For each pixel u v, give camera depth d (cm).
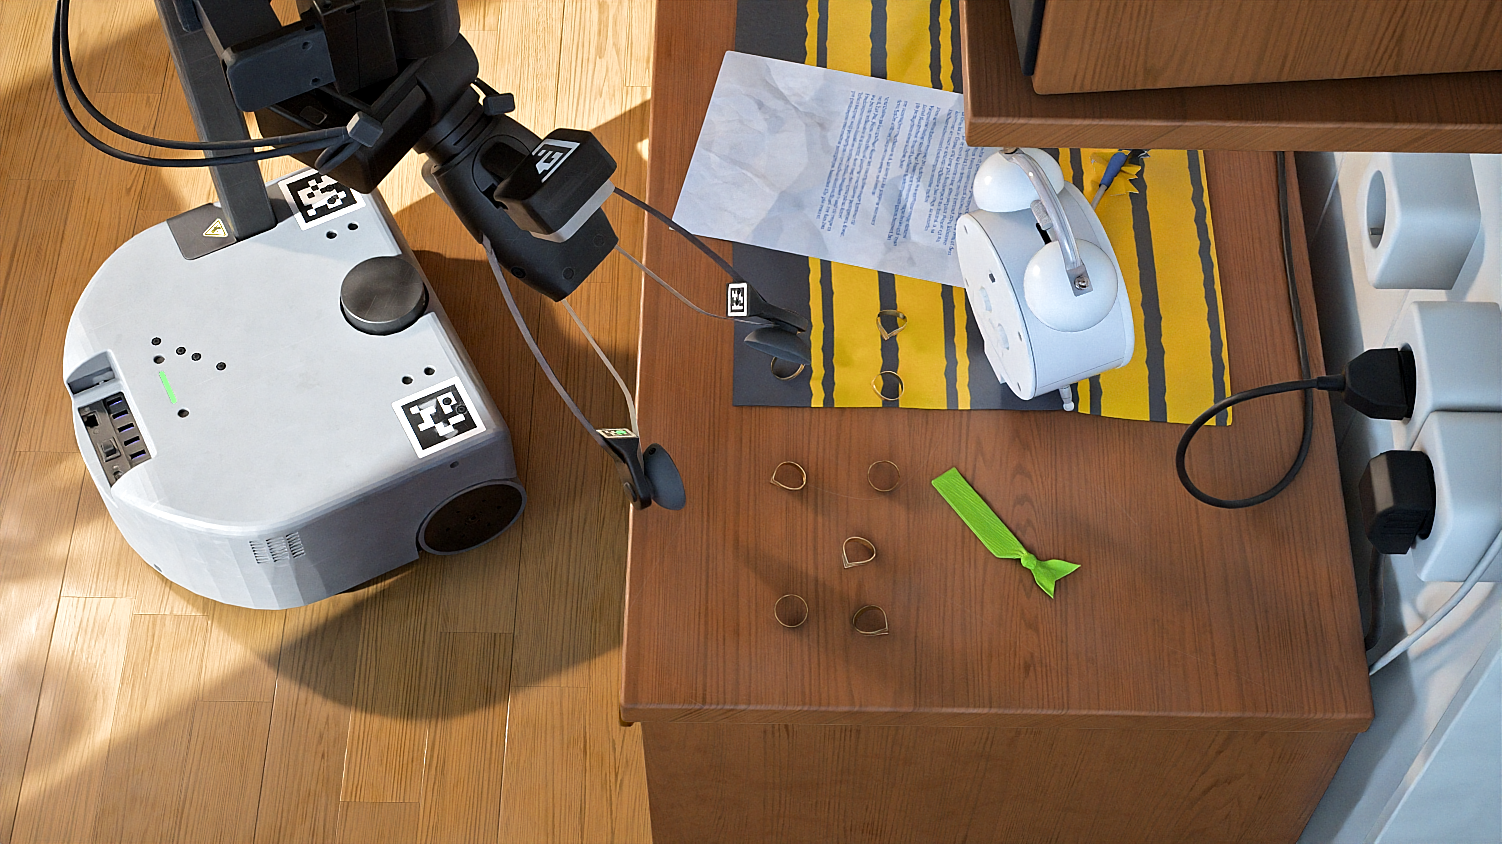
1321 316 143.3
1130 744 124.4
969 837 136.5
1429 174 112.7
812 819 134.4
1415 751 121.3
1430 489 104.7
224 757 185.3
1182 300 134.3
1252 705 120.3
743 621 122.9
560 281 119.9
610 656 190.3
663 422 129.7
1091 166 139.7
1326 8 74.6
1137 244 136.5
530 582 194.0
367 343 188.0
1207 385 131.1
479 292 210.4
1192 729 121.6
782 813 133.7
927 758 126.4
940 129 141.2
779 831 136.2
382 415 184.2
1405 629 123.5
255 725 186.8
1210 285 134.9
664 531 125.9
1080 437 129.3
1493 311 108.3
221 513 179.2
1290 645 122.2
